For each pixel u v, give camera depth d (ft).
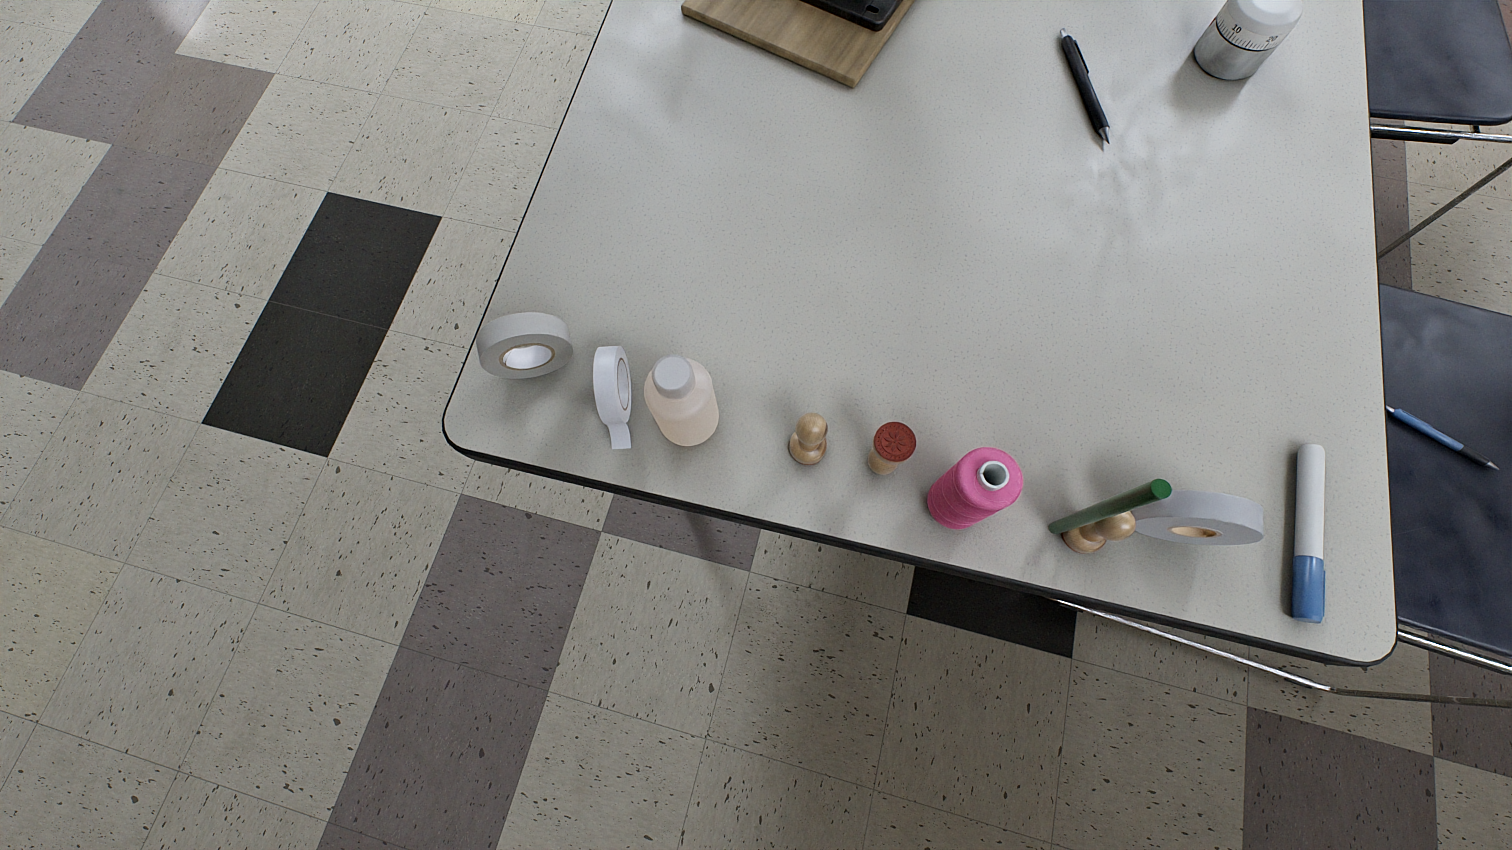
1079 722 3.658
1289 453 1.636
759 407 1.724
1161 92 1.996
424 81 5.283
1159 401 1.690
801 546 4.016
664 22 2.156
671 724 3.729
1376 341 1.720
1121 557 1.572
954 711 3.698
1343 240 1.816
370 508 4.189
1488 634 2.374
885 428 1.478
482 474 4.233
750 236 1.889
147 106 5.305
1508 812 3.451
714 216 1.914
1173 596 1.540
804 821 3.555
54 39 5.575
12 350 4.644
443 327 4.578
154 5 5.658
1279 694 3.666
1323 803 3.494
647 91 2.068
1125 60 2.039
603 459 1.695
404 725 3.778
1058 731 3.647
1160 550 1.574
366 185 4.982
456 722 3.773
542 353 1.722
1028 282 1.810
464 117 5.153
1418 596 2.426
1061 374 1.723
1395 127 3.136
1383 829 3.448
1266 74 2.003
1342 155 1.903
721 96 2.052
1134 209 1.871
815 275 1.841
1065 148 1.945
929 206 1.899
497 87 5.236
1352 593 1.528
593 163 1.989
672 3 2.181
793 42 2.065
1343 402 1.672
